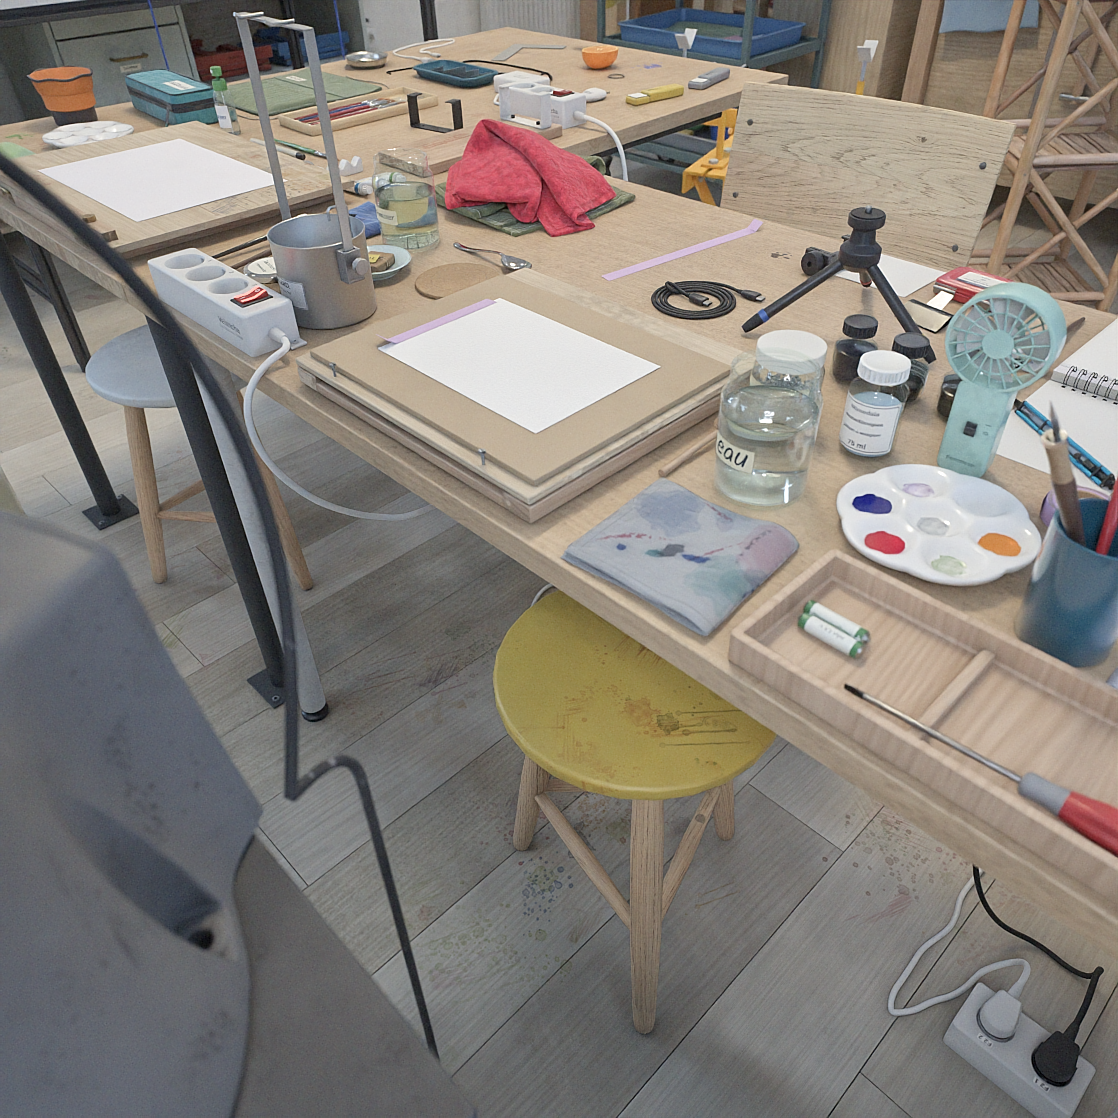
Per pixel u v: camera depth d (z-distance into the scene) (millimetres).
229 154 1310
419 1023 1109
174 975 289
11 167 265
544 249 1076
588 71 1780
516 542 654
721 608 574
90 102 1532
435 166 1300
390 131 1486
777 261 1027
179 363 1147
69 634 286
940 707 503
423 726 1466
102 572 295
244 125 1532
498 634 1626
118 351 1541
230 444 1137
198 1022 293
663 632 573
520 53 1924
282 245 929
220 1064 297
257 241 1092
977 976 1123
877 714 485
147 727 321
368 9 4068
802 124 1321
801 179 1349
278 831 1322
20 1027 232
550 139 1429
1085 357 809
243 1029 313
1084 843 423
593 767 846
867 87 3071
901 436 739
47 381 1722
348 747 1437
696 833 1116
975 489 657
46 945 243
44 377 1716
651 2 3978
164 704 328
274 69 3421
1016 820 443
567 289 919
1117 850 423
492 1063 1072
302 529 1882
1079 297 2440
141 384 1450
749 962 1156
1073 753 486
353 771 415
